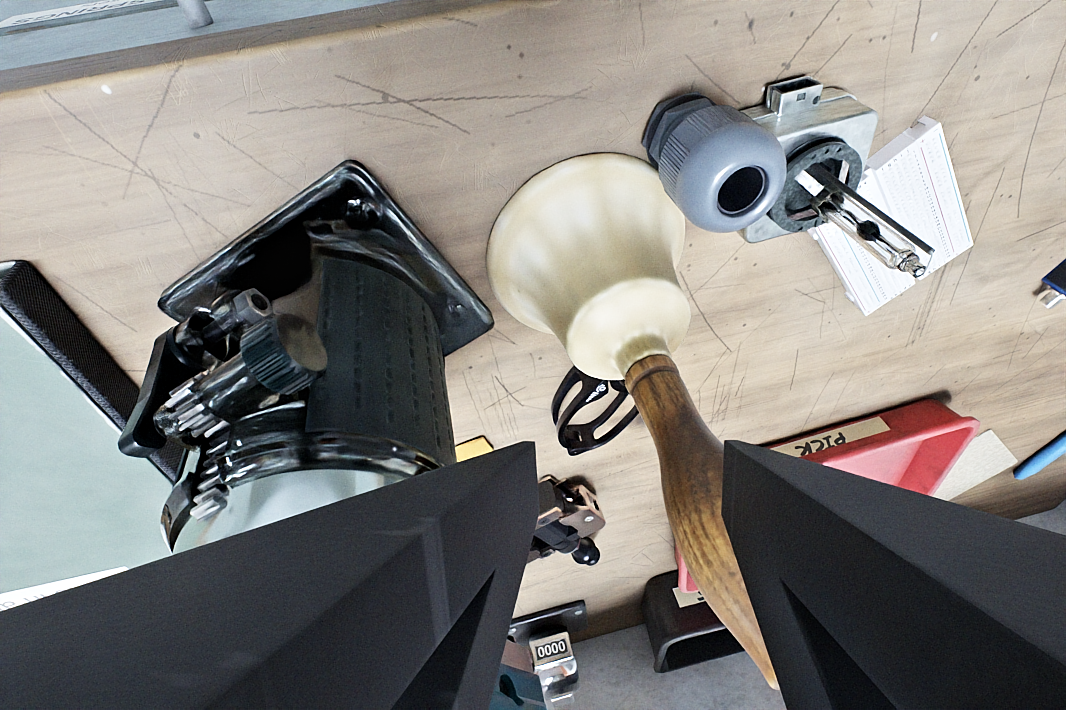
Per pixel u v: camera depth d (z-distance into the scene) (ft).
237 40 0.516
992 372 1.174
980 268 0.924
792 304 0.882
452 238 0.663
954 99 0.684
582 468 1.079
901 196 0.742
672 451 0.466
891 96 0.661
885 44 0.614
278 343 0.375
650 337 0.557
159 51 0.518
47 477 0.705
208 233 0.593
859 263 0.811
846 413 1.158
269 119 0.529
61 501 0.740
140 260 0.597
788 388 1.045
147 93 0.493
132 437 0.396
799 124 0.579
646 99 0.598
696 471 0.435
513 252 0.652
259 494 0.371
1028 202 0.839
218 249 0.608
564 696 1.378
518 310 0.722
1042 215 0.867
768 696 1.649
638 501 1.223
